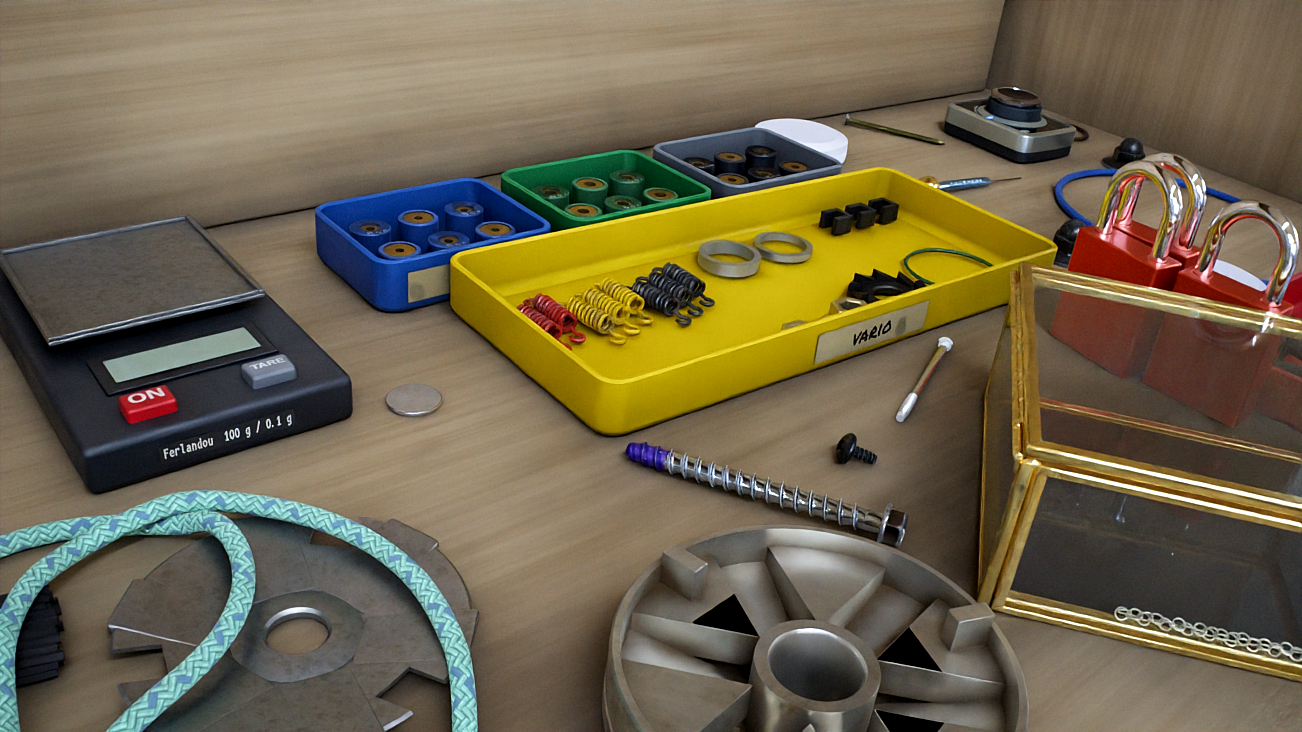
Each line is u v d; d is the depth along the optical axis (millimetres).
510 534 307
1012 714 238
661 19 561
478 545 301
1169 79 682
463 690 242
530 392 371
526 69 522
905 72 707
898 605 275
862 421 376
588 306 404
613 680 230
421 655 257
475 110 514
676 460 334
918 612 272
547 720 251
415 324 404
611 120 569
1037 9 739
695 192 496
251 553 271
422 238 441
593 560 301
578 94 548
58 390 316
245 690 245
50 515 293
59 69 391
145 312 348
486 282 420
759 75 624
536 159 550
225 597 269
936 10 699
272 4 432
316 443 334
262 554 281
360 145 484
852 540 278
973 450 367
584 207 471
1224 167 669
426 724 246
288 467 322
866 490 341
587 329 408
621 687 227
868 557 278
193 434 312
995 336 442
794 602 268
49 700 240
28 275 361
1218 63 655
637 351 397
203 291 363
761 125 609
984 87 771
